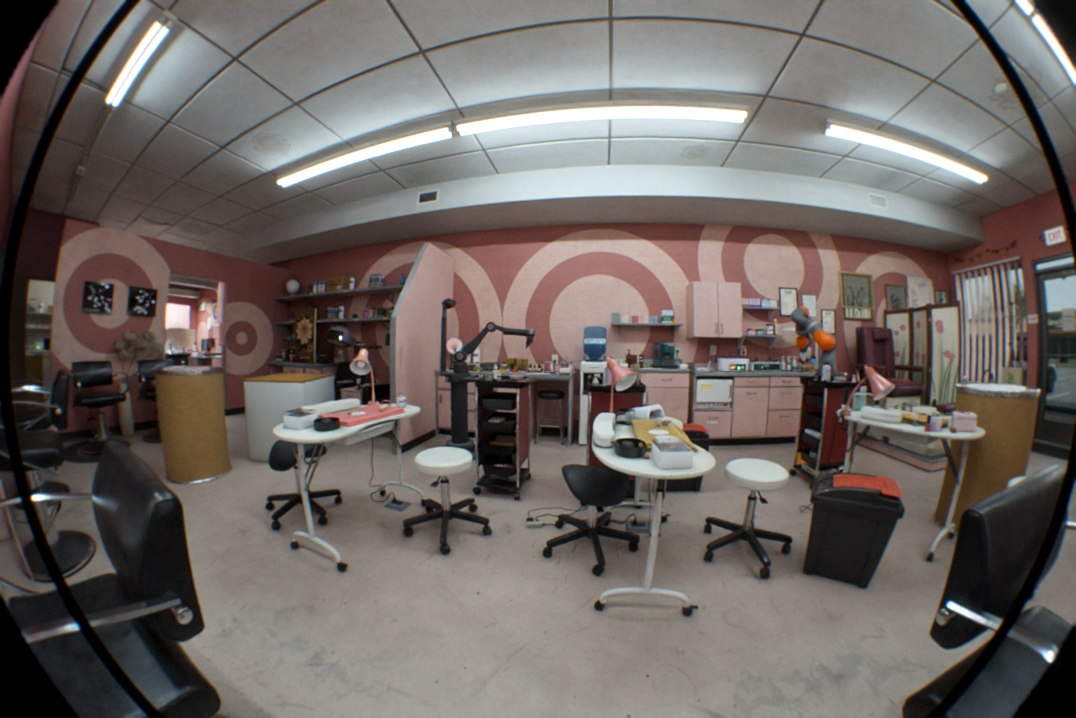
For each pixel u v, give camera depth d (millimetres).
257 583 888
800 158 2280
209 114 1447
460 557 1377
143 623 200
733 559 1266
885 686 350
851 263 3080
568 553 1447
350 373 3930
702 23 1198
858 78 1185
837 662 536
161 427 1414
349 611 902
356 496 1887
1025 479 176
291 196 3115
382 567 1216
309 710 446
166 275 2454
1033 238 1142
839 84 1306
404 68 1593
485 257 3941
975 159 1222
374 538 1441
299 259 4580
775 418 2966
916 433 984
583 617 1001
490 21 1298
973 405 889
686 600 957
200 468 1560
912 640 449
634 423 1501
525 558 1401
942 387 2032
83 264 1362
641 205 3111
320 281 4177
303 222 3668
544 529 1684
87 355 1486
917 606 576
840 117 1607
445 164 2890
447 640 853
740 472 1312
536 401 3783
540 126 2336
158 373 1410
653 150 2593
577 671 745
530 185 3073
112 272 1740
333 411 1590
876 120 1479
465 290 3985
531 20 1303
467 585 1173
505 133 2430
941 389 2042
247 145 1986
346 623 837
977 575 156
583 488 1370
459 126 2208
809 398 2060
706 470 933
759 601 948
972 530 198
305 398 2337
